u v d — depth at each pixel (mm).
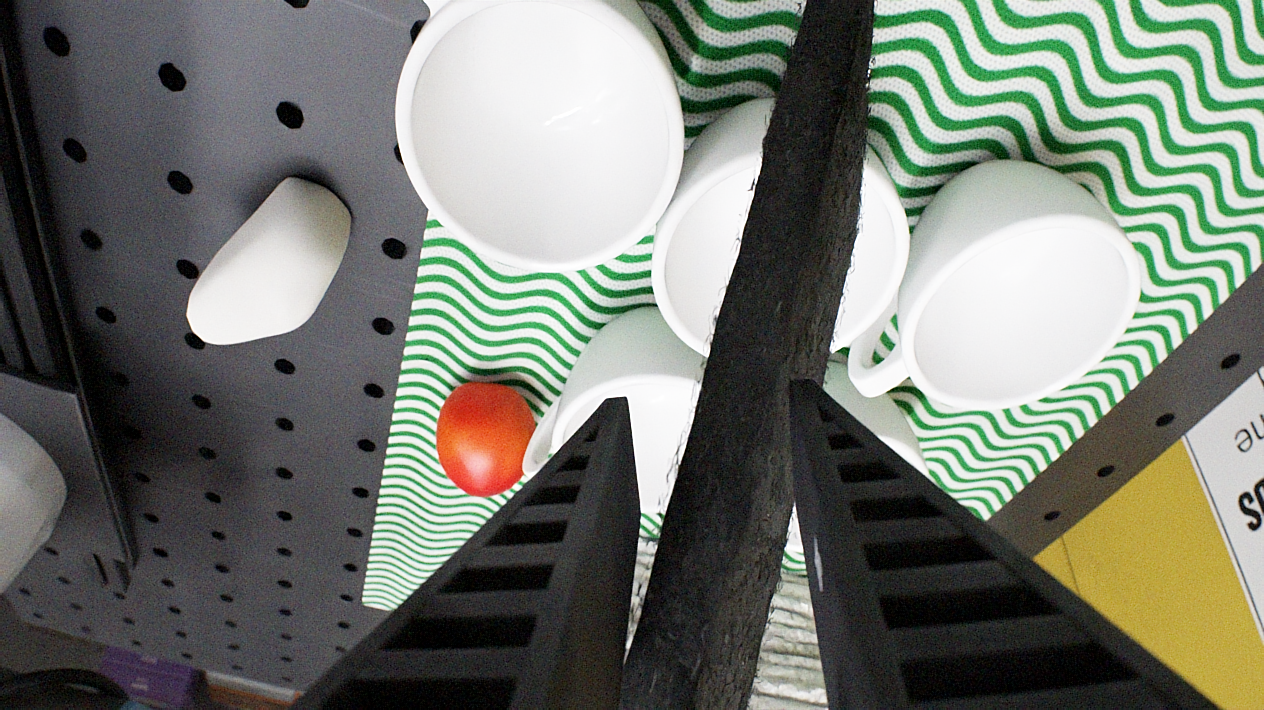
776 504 135
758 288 114
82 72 302
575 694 72
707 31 288
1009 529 526
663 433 418
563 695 67
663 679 100
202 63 301
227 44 295
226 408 455
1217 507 508
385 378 431
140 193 346
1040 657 59
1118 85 295
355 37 293
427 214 352
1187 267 358
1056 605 62
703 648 100
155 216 355
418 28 302
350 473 497
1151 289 369
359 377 431
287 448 481
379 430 465
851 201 159
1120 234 271
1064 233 325
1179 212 336
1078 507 507
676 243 315
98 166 335
